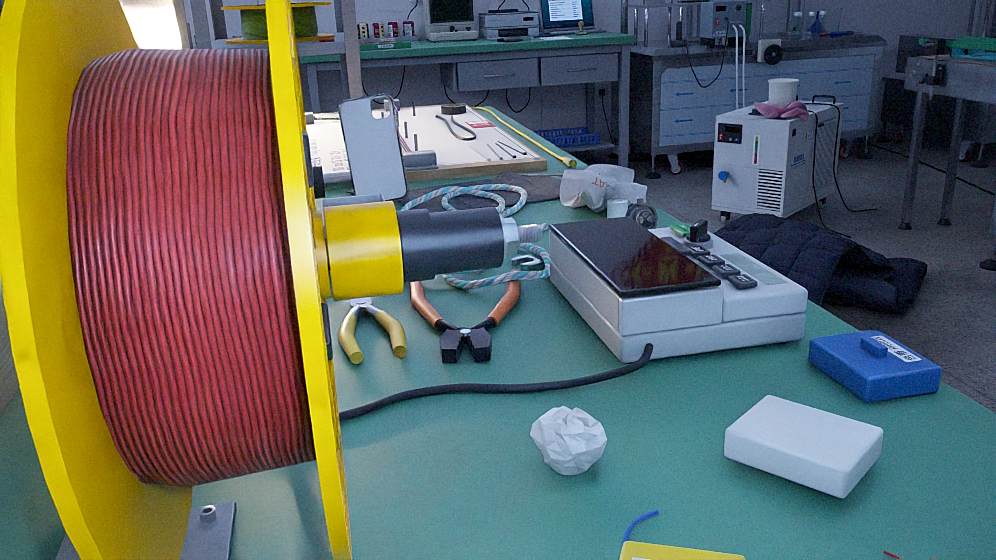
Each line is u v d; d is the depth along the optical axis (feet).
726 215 12.775
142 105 1.089
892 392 2.081
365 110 4.020
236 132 1.088
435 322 2.608
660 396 2.160
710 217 13.250
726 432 1.801
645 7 15.584
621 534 1.634
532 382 2.266
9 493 1.862
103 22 1.321
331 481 1.008
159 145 1.060
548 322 2.656
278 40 0.963
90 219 1.021
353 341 2.472
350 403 2.196
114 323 1.026
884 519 1.643
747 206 12.366
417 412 2.135
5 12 0.945
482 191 4.158
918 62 11.601
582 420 1.817
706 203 14.059
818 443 1.729
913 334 8.763
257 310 1.064
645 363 2.253
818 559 1.540
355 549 1.625
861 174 15.530
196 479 1.233
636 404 2.125
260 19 7.400
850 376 2.123
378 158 4.113
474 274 3.122
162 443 1.115
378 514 1.730
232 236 1.049
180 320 1.042
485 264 1.420
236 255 1.050
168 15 5.731
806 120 11.795
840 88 16.166
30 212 0.897
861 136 16.592
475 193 4.167
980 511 1.654
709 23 15.317
